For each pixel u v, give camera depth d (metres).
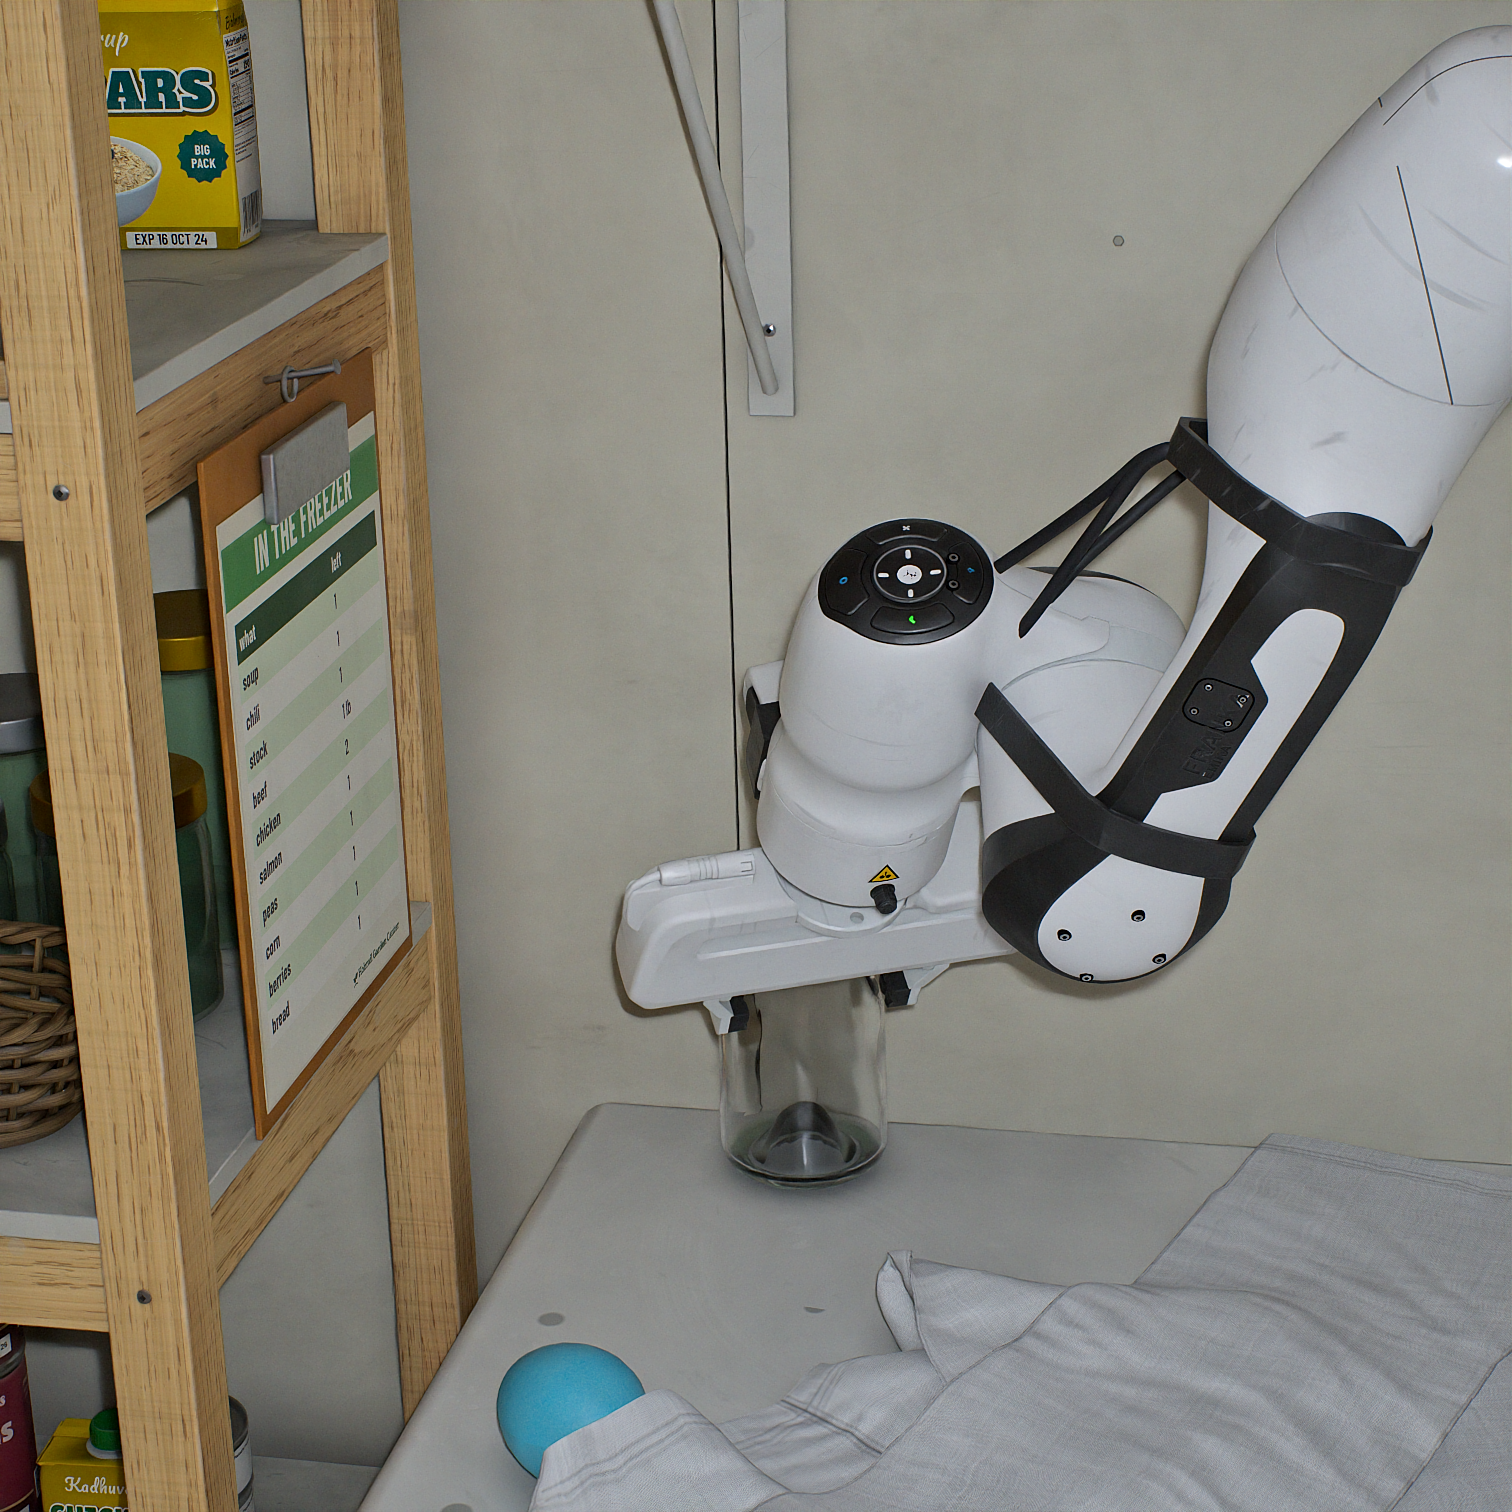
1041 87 1.539
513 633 1.694
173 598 1.640
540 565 1.677
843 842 1.360
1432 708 1.605
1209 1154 1.584
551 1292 1.469
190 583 1.723
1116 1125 1.720
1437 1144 1.685
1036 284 1.572
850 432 1.618
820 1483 1.308
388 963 1.586
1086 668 1.305
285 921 1.432
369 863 1.546
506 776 1.723
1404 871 1.637
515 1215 1.816
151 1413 1.386
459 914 1.758
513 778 1.723
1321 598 1.165
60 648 1.268
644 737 1.699
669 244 1.604
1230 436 1.175
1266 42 1.510
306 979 1.463
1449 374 1.123
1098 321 1.572
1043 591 1.276
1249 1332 1.379
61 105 1.190
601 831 1.723
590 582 1.675
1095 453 1.595
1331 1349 1.365
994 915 1.292
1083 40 1.528
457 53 1.593
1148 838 1.237
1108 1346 1.368
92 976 1.317
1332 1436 1.314
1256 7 1.506
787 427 1.624
